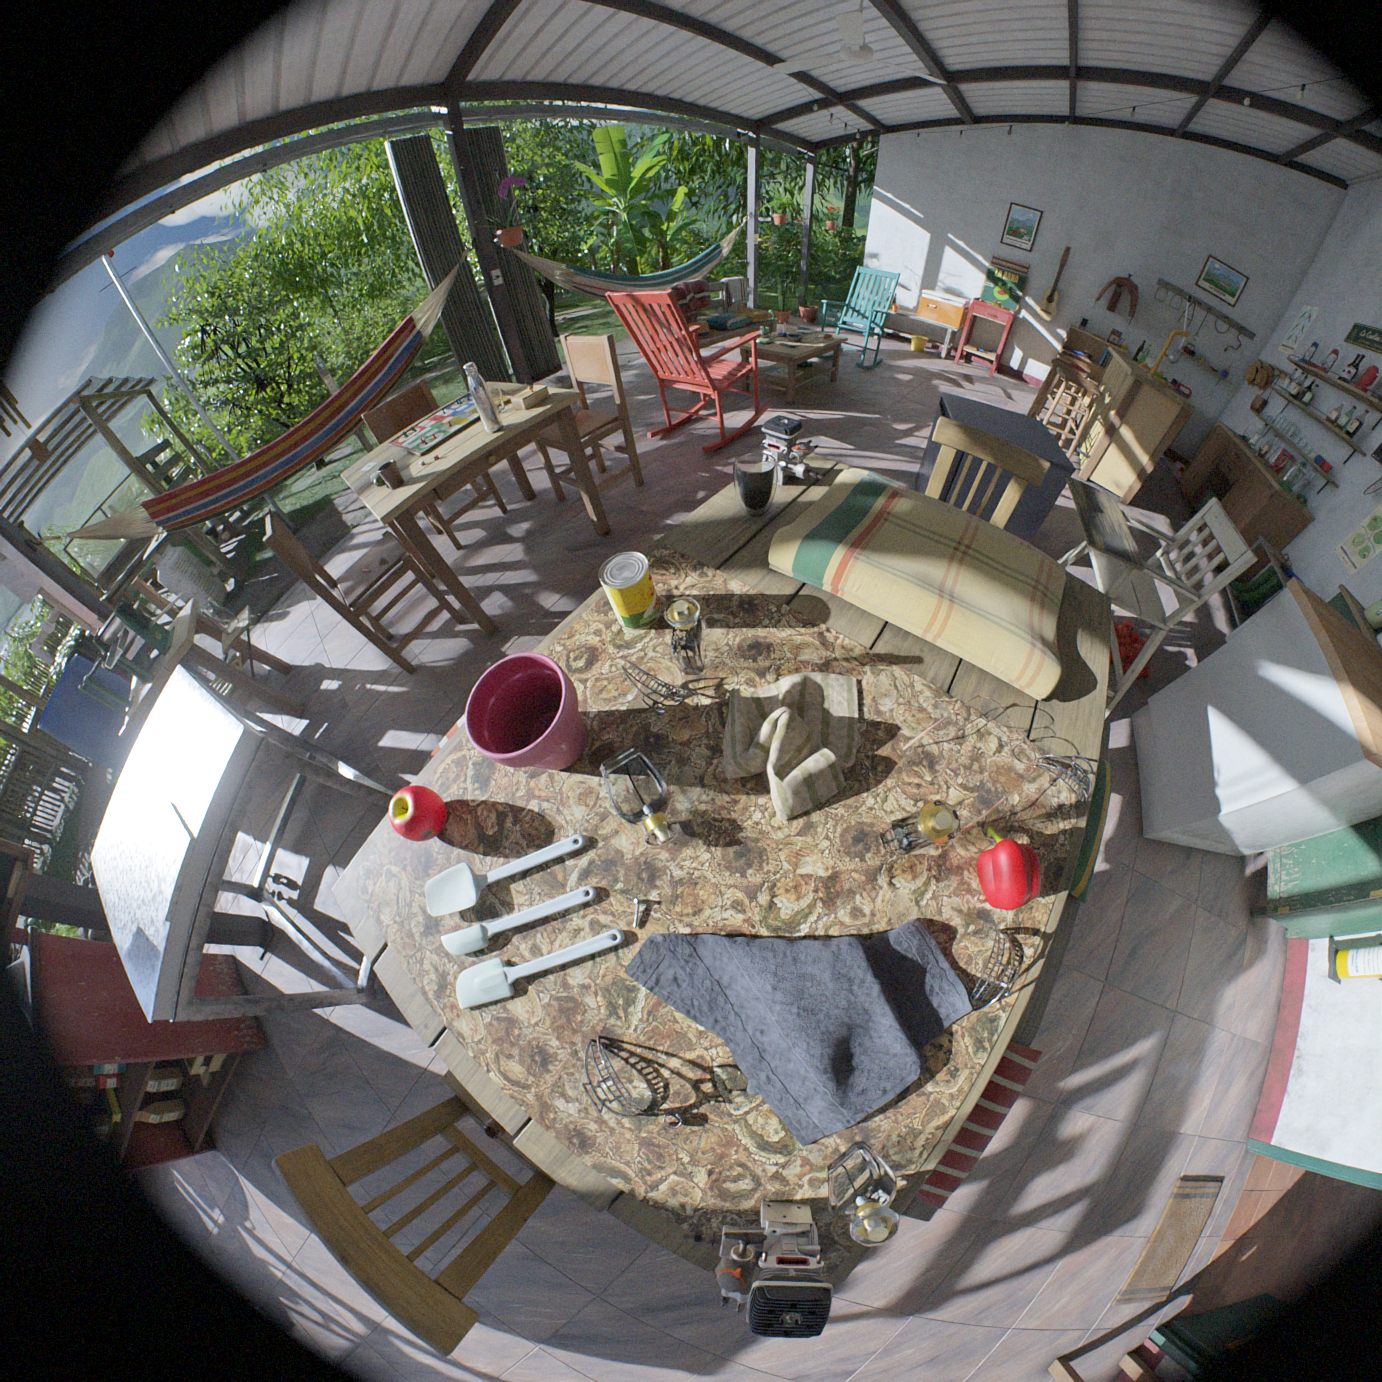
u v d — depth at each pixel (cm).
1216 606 189.0
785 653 59.3
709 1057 31.4
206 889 28.6
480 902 38.0
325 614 157.6
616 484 211.4
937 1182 33.3
